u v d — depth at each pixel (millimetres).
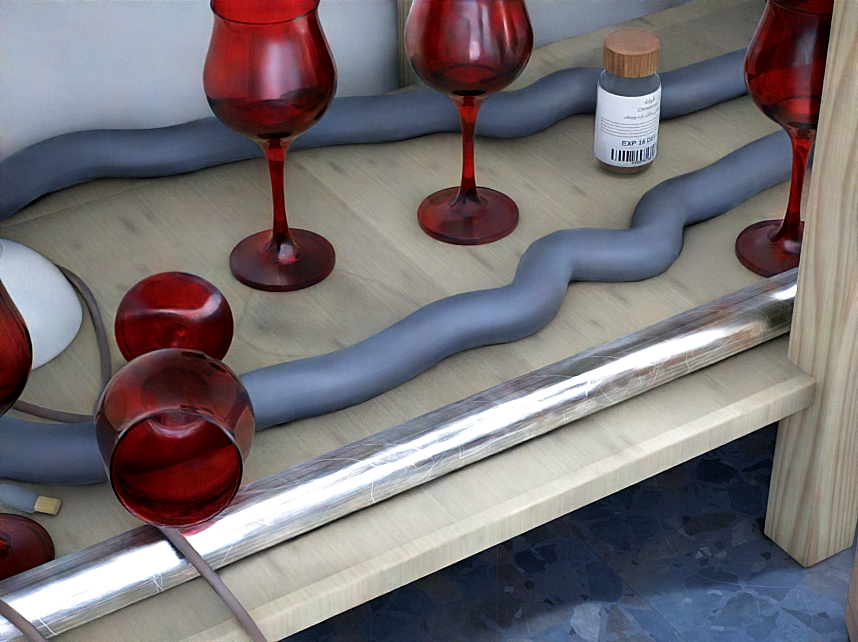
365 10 1413
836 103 1007
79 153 1290
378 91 1460
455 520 1000
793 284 1130
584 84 1370
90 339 1147
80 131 1306
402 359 1081
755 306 1113
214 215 1272
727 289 1189
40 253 1165
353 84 1443
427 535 990
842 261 1047
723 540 1206
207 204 1284
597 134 1302
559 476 1031
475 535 997
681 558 1192
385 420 1075
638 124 1280
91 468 1008
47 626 908
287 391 1052
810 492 1148
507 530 1010
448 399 1092
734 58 1390
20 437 1010
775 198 1285
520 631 1137
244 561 973
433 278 1202
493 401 1031
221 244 1240
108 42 1301
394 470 996
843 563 1187
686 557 1193
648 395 1093
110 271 1213
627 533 1213
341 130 1334
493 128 1344
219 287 1196
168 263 1221
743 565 1186
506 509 1007
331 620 1146
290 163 1332
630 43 1261
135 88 1333
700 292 1186
